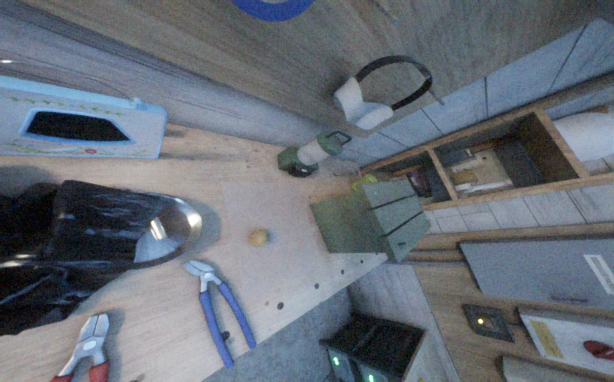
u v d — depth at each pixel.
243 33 0.232
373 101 0.424
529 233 0.937
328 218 0.536
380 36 0.269
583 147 0.593
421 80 0.382
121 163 0.314
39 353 0.205
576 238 0.793
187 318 0.296
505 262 0.923
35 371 0.200
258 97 0.370
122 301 0.258
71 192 0.232
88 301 0.239
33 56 0.231
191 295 0.310
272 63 0.281
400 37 0.276
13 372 0.192
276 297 0.404
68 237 0.209
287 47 0.260
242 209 0.429
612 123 0.561
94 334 0.226
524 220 0.960
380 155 0.906
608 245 0.720
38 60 0.237
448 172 0.885
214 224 0.376
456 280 1.163
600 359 0.758
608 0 0.251
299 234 0.513
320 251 0.542
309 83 0.335
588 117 0.589
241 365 1.024
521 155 0.954
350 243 0.500
